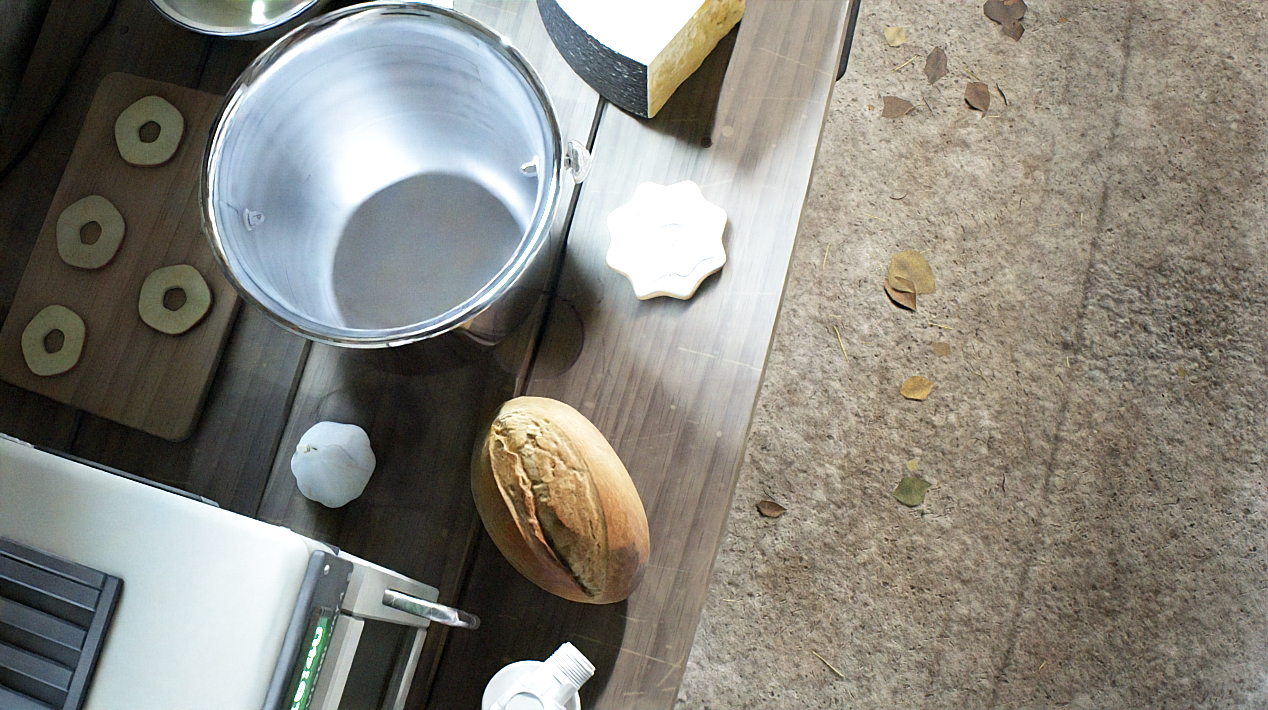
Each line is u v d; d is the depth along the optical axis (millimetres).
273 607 587
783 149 892
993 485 1513
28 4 1105
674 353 882
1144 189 1536
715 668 1559
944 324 1574
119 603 609
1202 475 1441
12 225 1055
